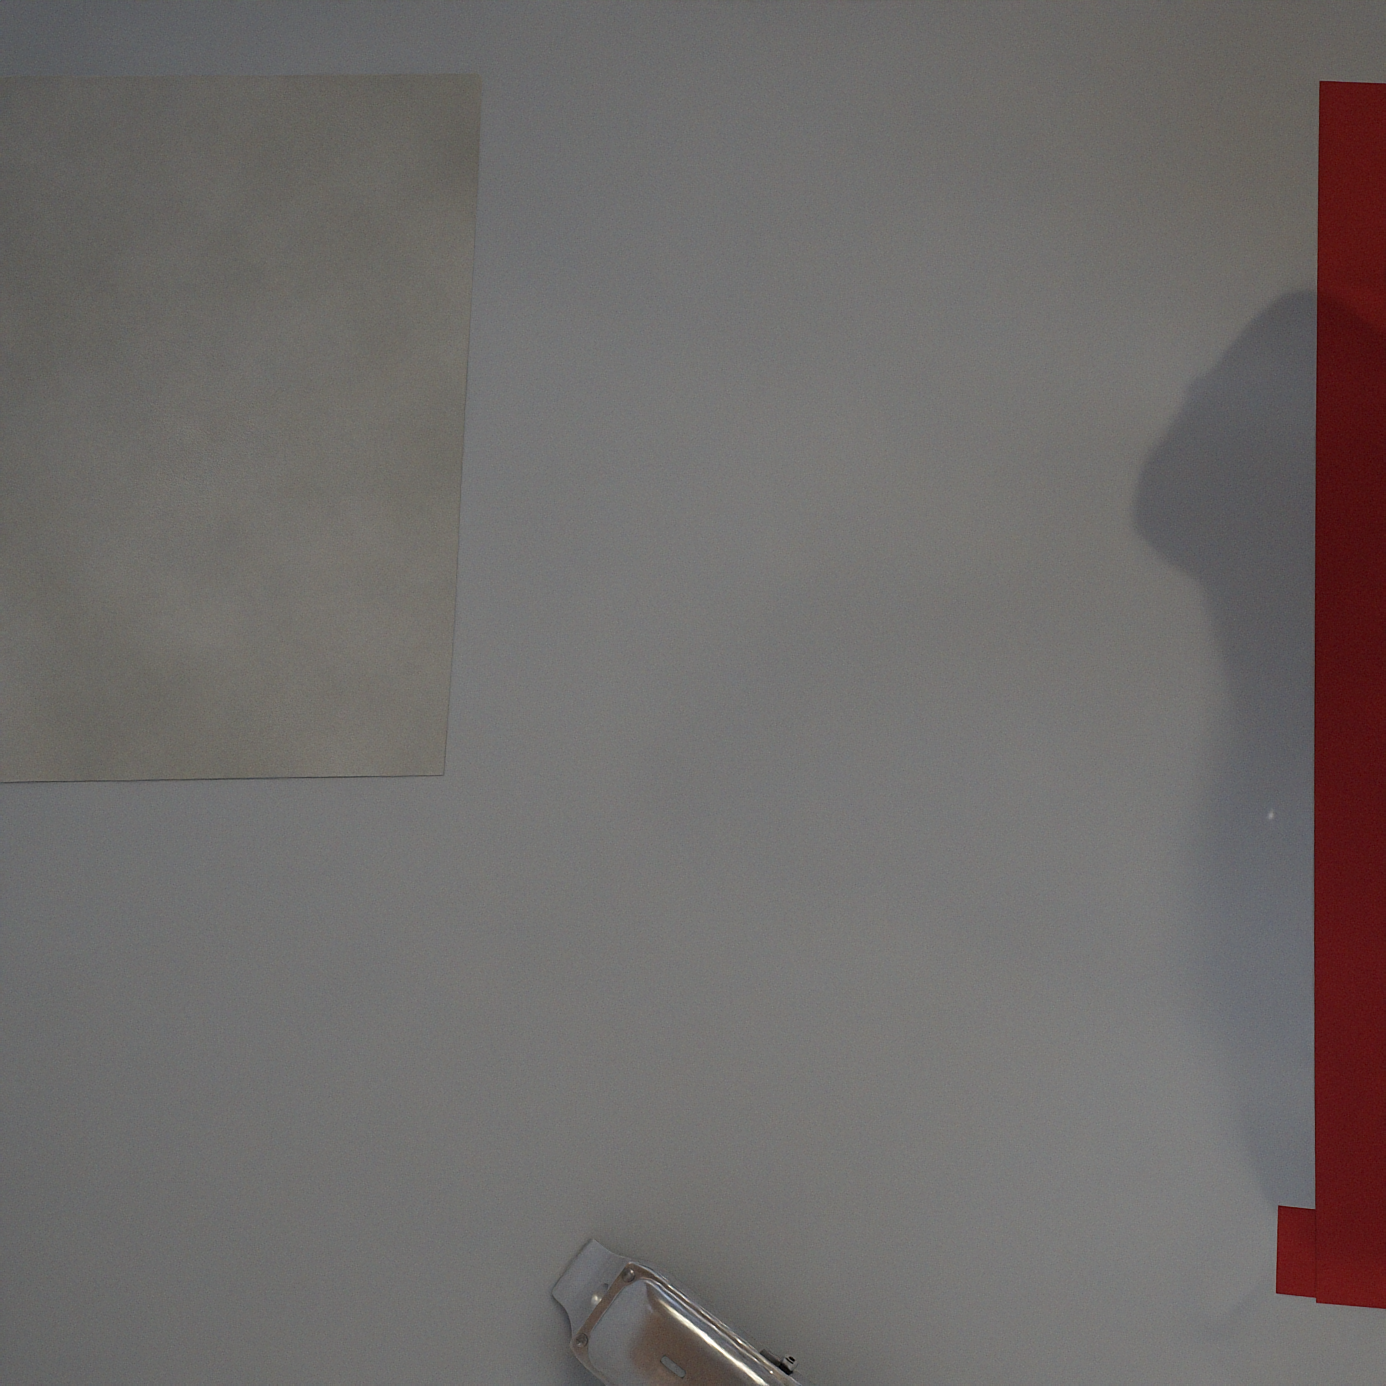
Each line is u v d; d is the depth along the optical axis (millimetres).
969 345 490
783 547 473
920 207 503
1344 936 438
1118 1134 425
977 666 462
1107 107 512
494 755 457
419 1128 429
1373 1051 430
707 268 499
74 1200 426
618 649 465
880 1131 427
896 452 481
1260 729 455
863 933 441
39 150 513
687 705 460
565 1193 424
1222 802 450
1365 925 439
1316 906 441
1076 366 487
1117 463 478
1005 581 469
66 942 444
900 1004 436
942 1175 423
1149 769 453
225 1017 438
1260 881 443
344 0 527
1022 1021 434
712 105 515
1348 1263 415
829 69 517
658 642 465
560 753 457
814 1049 433
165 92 518
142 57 522
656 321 494
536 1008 437
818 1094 430
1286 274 494
